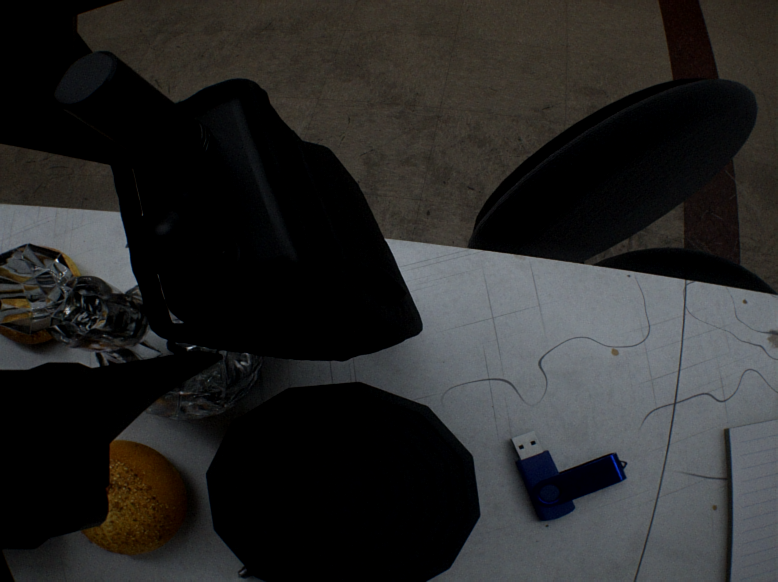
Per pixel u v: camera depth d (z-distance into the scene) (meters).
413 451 0.231
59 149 0.143
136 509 0.258
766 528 0.253
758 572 0.245
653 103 0.375
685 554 0.260
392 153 1.364
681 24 1.451
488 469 0.285
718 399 0.284
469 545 0.274
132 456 0.275
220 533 0.225
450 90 1.409
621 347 0.298
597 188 0.400
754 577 0.244
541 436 0.288
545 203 0.401
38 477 0.069
